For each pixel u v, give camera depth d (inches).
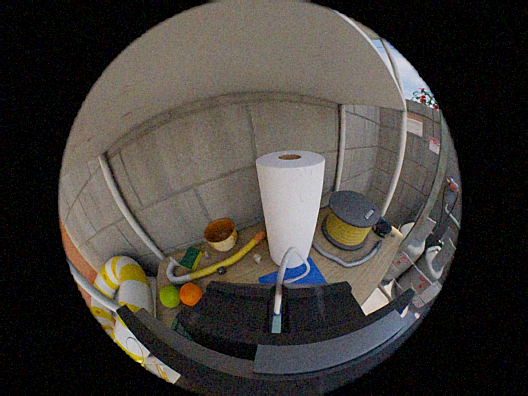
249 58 3.36
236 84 6.83
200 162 11.62
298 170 5.93
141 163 8.51
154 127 7.72
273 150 14.22
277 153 9.17
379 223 12.03
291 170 6.01
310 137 15.23
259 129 12.31
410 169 16.23
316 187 6.76
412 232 8.71
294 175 6.08
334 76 4.64
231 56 2.92
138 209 10.37
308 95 11.22
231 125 11.04
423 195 12.53
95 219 6.04
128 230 10.28
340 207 11.95
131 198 9.25
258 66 4.36
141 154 8.11
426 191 11.10
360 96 7.05
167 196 11.70
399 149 7.52
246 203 16.42
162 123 7.97
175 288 8.71
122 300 3.53
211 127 10.35
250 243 14.43
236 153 12.77
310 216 7.85
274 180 6.71
